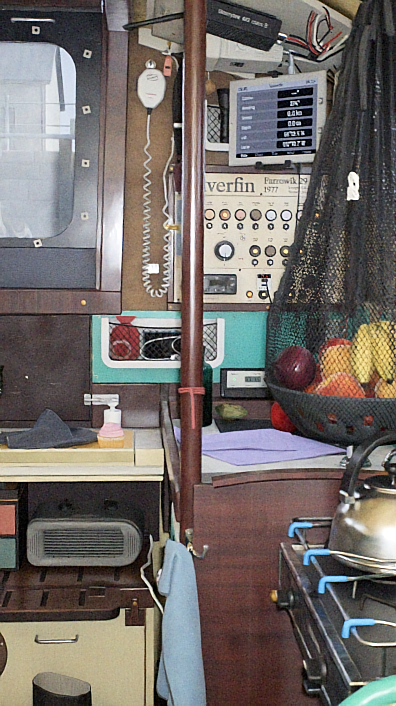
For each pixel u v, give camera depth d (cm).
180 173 229.3
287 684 150.5
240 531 147.2
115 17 214.4
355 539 125.6
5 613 197.1
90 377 239.0
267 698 150.5
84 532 222.5
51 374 236.5
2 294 232.8
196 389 145.7
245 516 146.9
